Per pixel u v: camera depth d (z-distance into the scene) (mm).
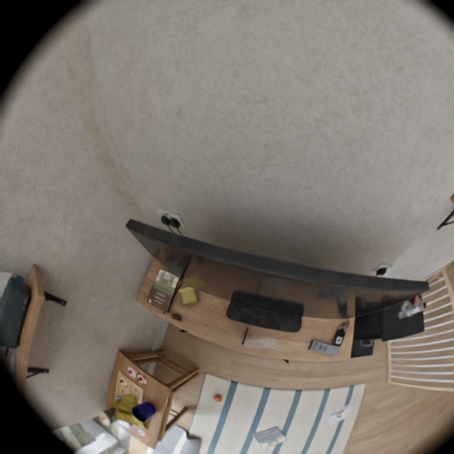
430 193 197
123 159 386
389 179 242
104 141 270
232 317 544
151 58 115
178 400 460
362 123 182
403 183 229
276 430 334
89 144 214
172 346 761
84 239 280
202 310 564
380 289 177
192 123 269
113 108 208
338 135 223
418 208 249
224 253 215
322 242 496
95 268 332
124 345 413
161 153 351
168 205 554
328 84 149
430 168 158
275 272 200
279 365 733
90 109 150
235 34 96
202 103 227
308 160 290
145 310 643
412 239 337
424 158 154
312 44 94
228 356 772
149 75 153
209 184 417
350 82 130
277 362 749
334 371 648
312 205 385
